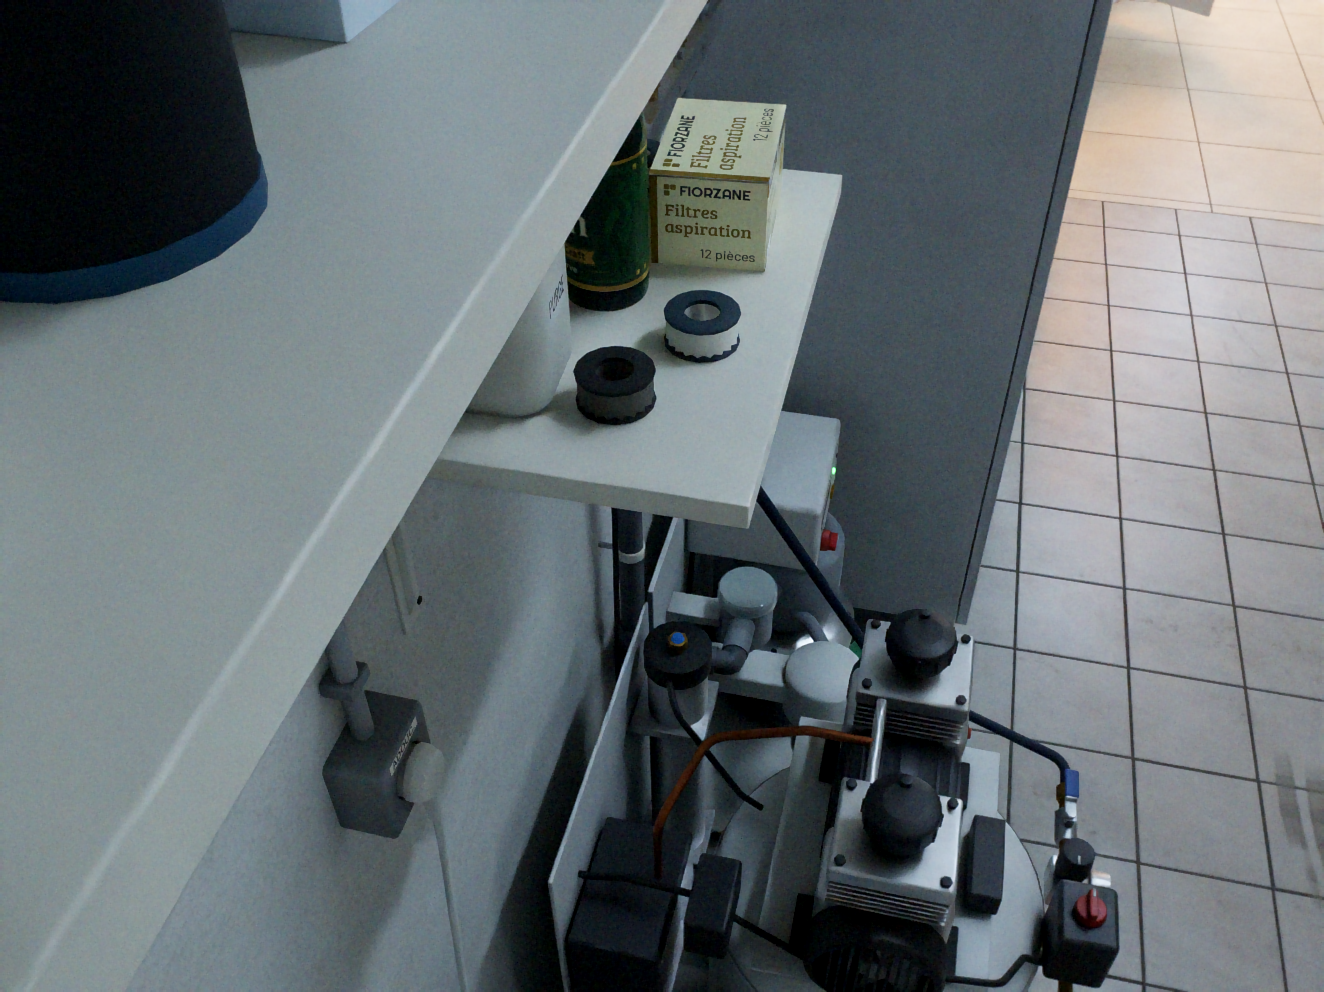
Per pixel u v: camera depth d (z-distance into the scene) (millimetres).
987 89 1454
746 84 1525
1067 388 2737
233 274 212
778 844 1328
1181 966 1719
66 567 158
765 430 714
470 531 996
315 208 229
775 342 780
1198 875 1828
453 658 1003
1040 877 1829
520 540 1138
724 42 1495
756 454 697
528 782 1302
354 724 787
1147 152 3598
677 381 751
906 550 1991
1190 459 2548
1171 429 2623
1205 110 3812
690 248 841
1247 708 2061
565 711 1419
